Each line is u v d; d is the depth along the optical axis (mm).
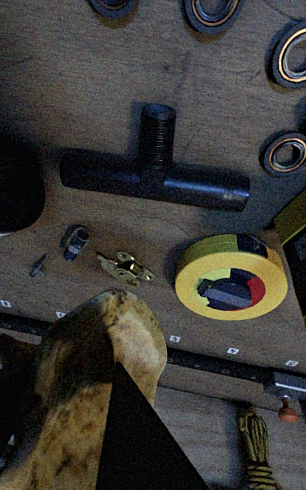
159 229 277
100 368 89
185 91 185
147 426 54
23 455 61
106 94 194
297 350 400
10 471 60
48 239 316
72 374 81
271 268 250
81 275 356
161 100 191
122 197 256
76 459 78
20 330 470
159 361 101
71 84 193
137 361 97
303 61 163
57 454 75
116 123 208
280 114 185
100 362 89
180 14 157
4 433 72
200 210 252
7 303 444
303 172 211
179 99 189
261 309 297
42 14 168
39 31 174
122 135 214
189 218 261
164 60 174
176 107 193
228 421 566
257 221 250
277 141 191
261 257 244
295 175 214
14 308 454
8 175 216
